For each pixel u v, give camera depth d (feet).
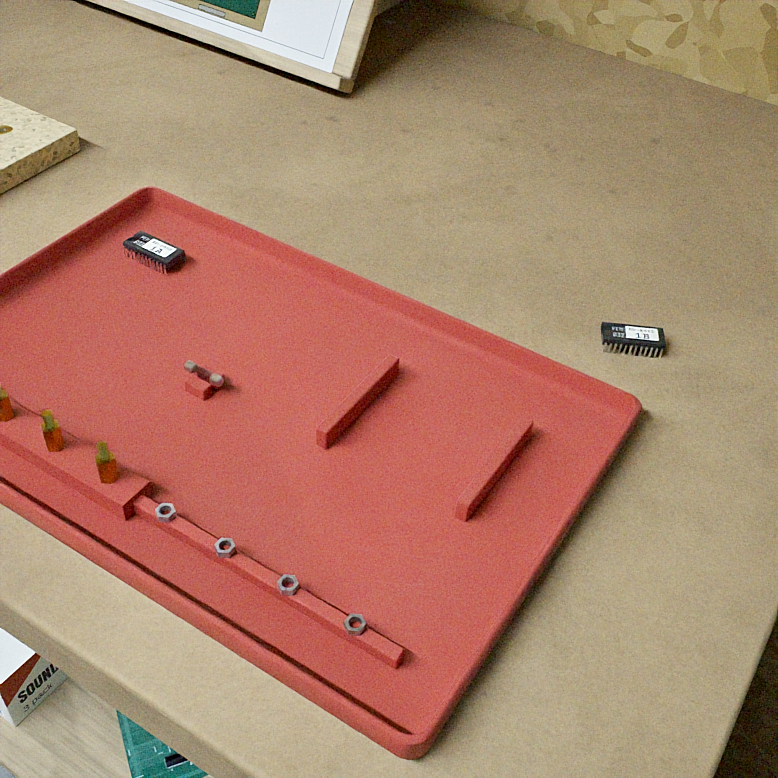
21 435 1.317
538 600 1.221
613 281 1.717
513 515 1.306
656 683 1.145
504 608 1.149
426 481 1.341
